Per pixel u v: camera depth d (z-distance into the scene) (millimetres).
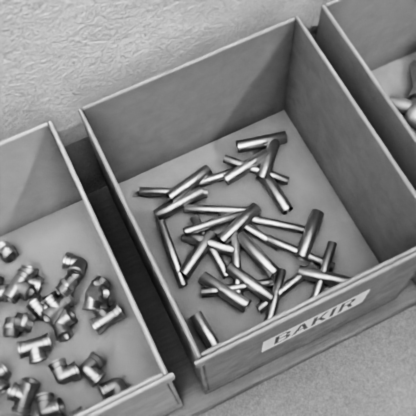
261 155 1239
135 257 1235
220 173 1235
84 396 1109
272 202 1230
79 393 1111
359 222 1184
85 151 1198
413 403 1413
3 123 1028
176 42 1052
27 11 860
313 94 1127
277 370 1151
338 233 1204
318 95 1108
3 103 989
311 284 1170
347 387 1429
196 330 1145
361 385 1430
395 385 1428
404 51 1322
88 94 1063
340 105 1043
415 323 1477
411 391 1423
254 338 884
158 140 1184
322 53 1034
